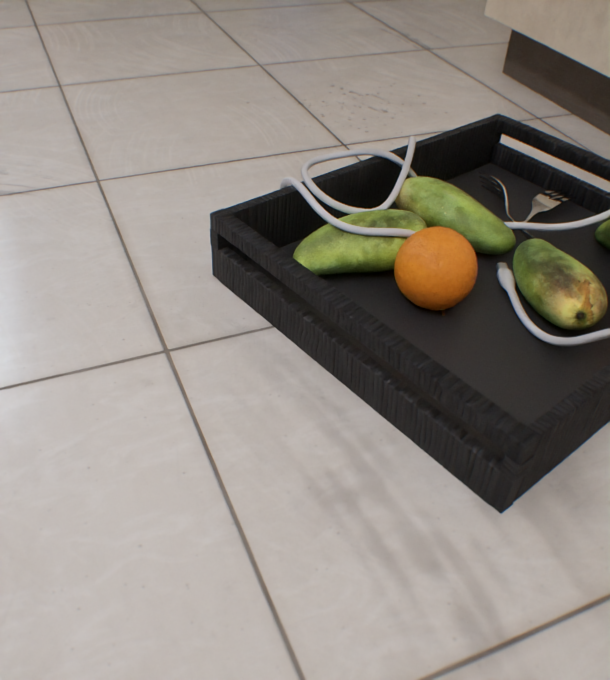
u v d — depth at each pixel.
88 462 0.530
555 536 0.495
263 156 0.946
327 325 0.608
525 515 0.508
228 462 0.536
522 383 0.599
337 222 0.683
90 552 0.470
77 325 0.654
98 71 1.172
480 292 0.701
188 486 0.517
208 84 1.144
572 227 0.754
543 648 0.430
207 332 0.655
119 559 0.467
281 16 1.468
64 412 0.568
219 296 0.699
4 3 1.471
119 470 0.525
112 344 0.636
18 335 0.640
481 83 1.206
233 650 0.422
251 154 0.949
